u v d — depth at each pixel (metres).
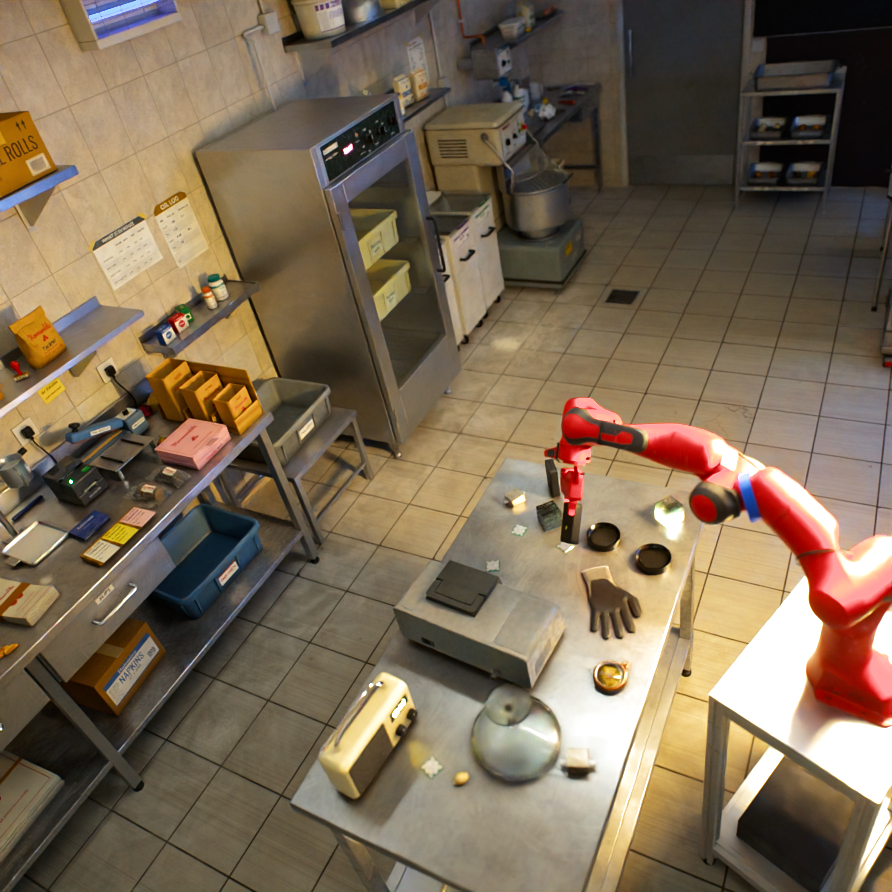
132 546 2.602
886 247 4.220
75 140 2.916
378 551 3.633
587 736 1.772
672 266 5.347
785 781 2.233
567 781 1.696
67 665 2.460
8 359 2.799
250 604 3.508
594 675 1.872
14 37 2.657
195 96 3.384
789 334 4.445
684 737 2.647
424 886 2.190
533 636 1.844
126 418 3.090
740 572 3.160
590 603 2.063
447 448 4.167
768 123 5.652
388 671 2.013
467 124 4.830
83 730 2.578
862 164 5.694
